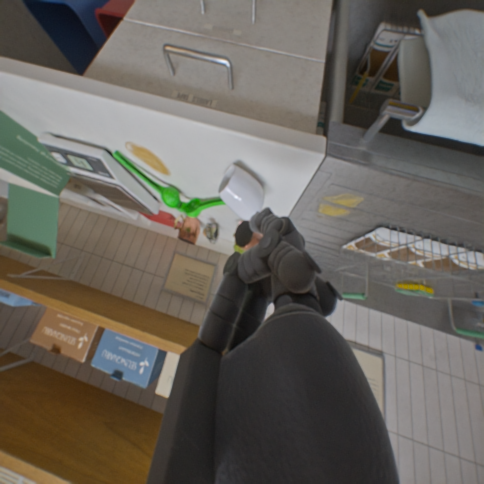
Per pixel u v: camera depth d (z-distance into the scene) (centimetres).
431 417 66.1
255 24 33.7
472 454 63.1
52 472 40.2
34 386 59.5
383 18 50.2
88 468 43.0
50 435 47.2
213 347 10.0
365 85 63.9
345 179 28.5
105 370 50.2
